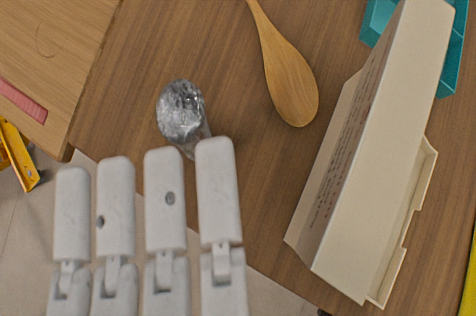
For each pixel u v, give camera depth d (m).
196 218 0.315
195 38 0.326
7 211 1.171
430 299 0.320
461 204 0.328
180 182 0.117
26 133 0.362
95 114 0.317
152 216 0.111
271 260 0.316
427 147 0.312
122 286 0.104
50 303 0.103
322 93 0.328
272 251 0.317
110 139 0.316
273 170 0.321
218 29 0.327
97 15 0.374
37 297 1.157
